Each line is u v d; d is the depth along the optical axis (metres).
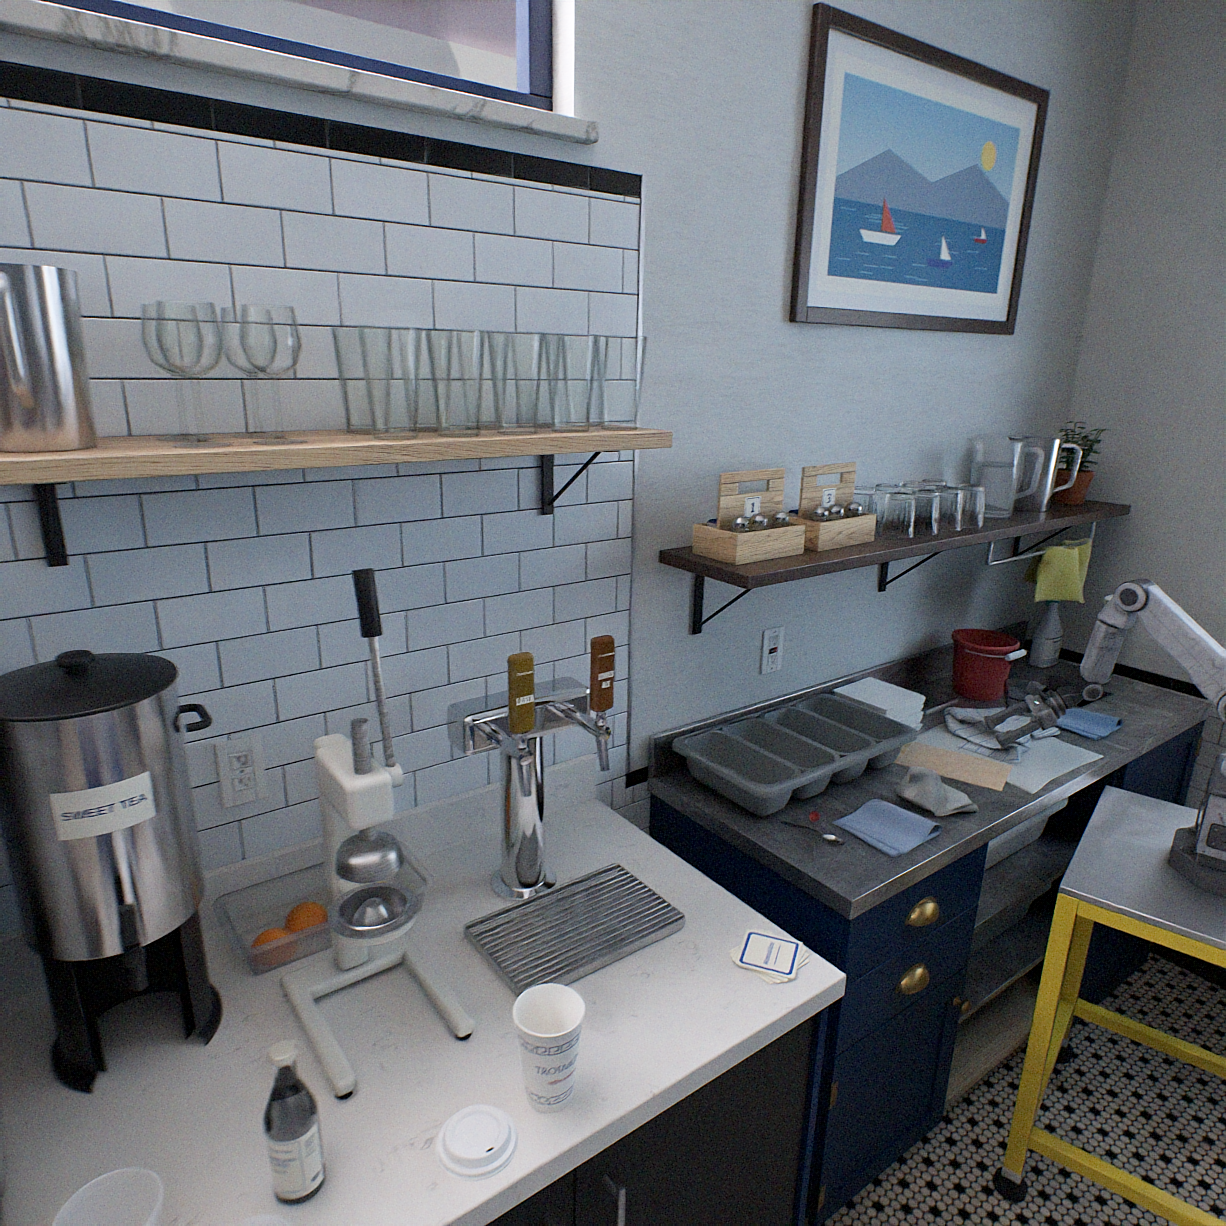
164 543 1.233
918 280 2.073
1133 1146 2.062
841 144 1.811
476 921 1.393
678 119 1.572
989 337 2.332
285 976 1.253
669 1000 1.261
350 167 1.257
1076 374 2.650
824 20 1.688
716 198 1.668
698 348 1.734
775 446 1.938
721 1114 1.271
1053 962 1.728
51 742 0.943
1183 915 1.601
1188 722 2.339
